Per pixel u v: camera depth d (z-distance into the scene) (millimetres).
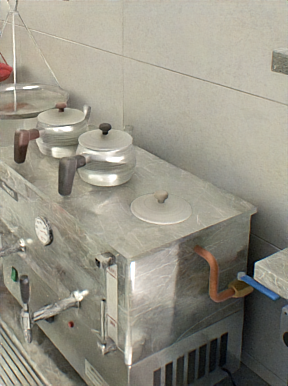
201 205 1110
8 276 1504
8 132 2242
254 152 1148
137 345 1027
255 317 1237
